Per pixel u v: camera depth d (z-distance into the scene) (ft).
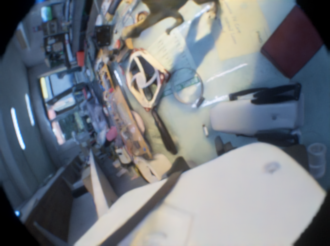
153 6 0.344
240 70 0.528
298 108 0.288
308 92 0.289
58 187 1.685
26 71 8.041
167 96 1.022
